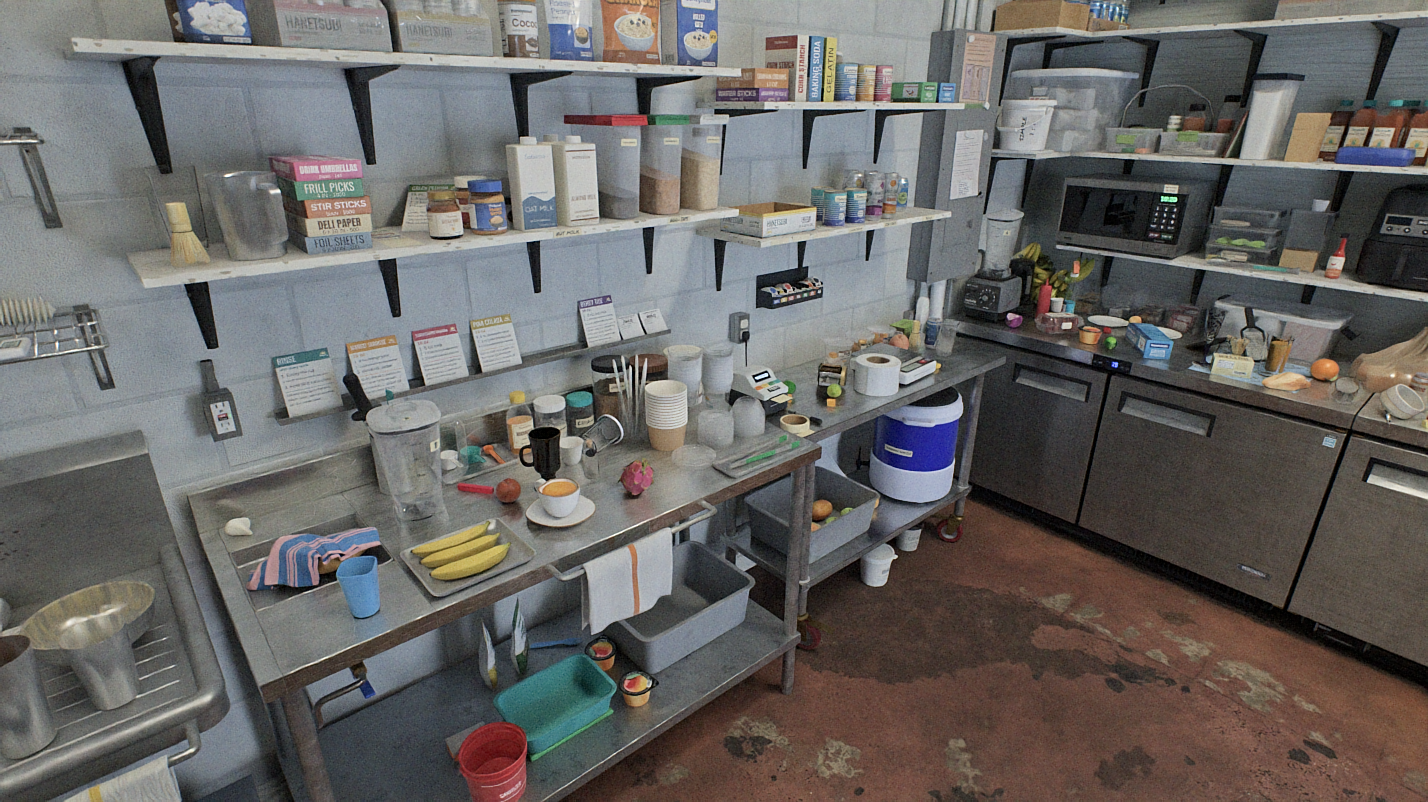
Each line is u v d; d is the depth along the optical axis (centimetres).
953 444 292.4
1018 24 299.8
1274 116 271.8
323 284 167.7
